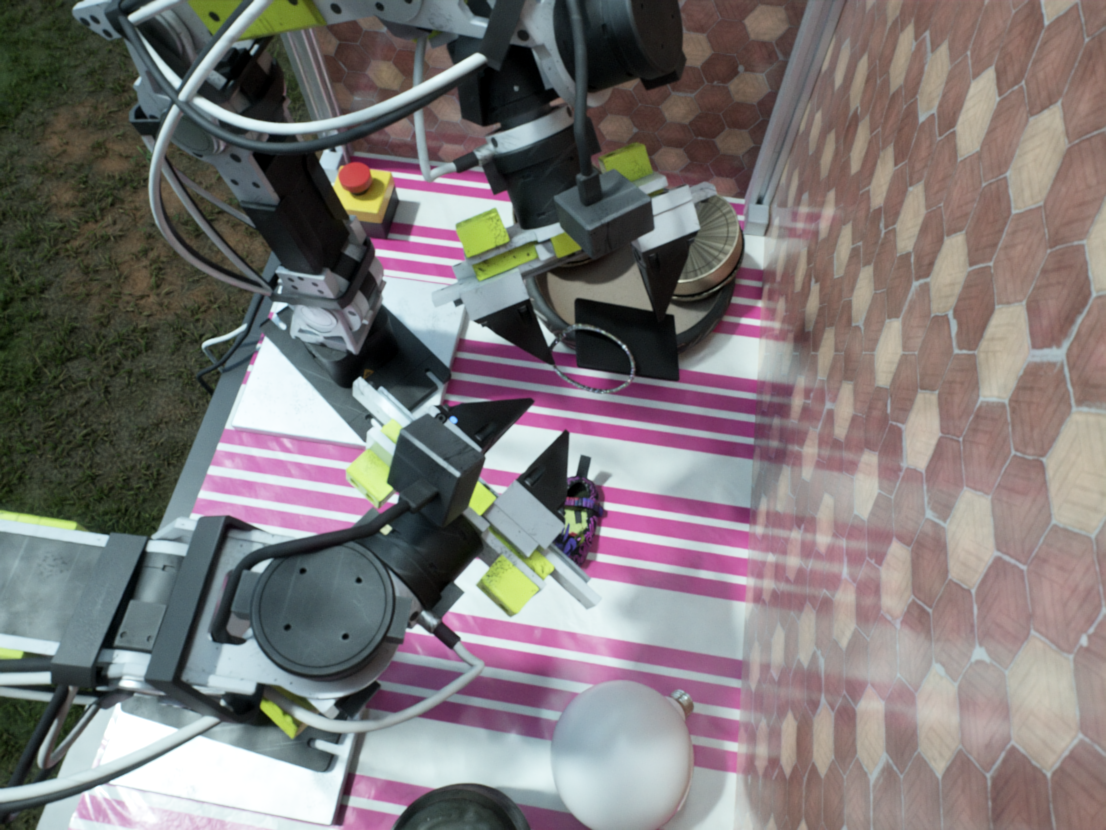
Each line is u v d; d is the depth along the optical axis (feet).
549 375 2.951
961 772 1.030
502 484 2.753
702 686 2.447
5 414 5.456
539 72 1.471
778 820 1.830
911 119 1.610
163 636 1.158
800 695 1.800
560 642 2.508
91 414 5.484
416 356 2.898
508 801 1.980
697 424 2.858
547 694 2.437
